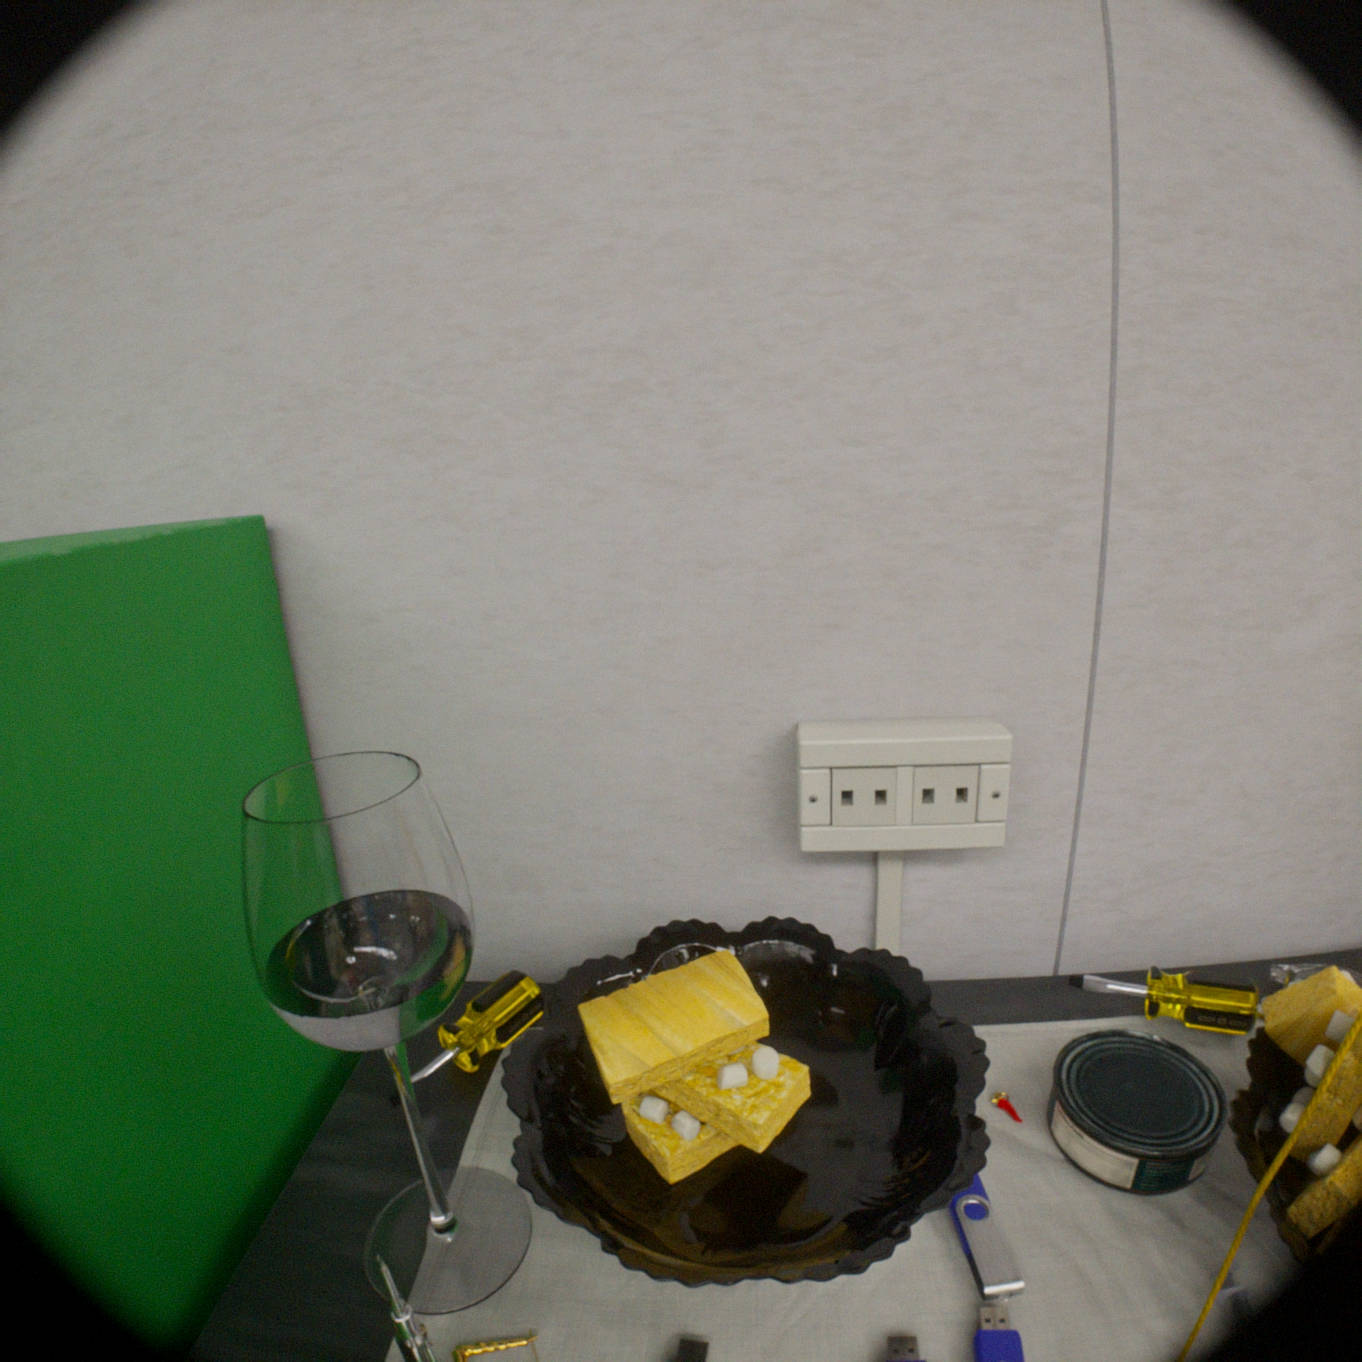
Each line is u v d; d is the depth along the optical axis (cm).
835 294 39.3
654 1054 33.4
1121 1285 27.9
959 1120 31.9
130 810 32.5
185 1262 31.7
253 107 38.2
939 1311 28.2
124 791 32.2
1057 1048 42.1
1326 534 40.6
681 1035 34.2
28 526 46.2
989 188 37.1
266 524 45.1
